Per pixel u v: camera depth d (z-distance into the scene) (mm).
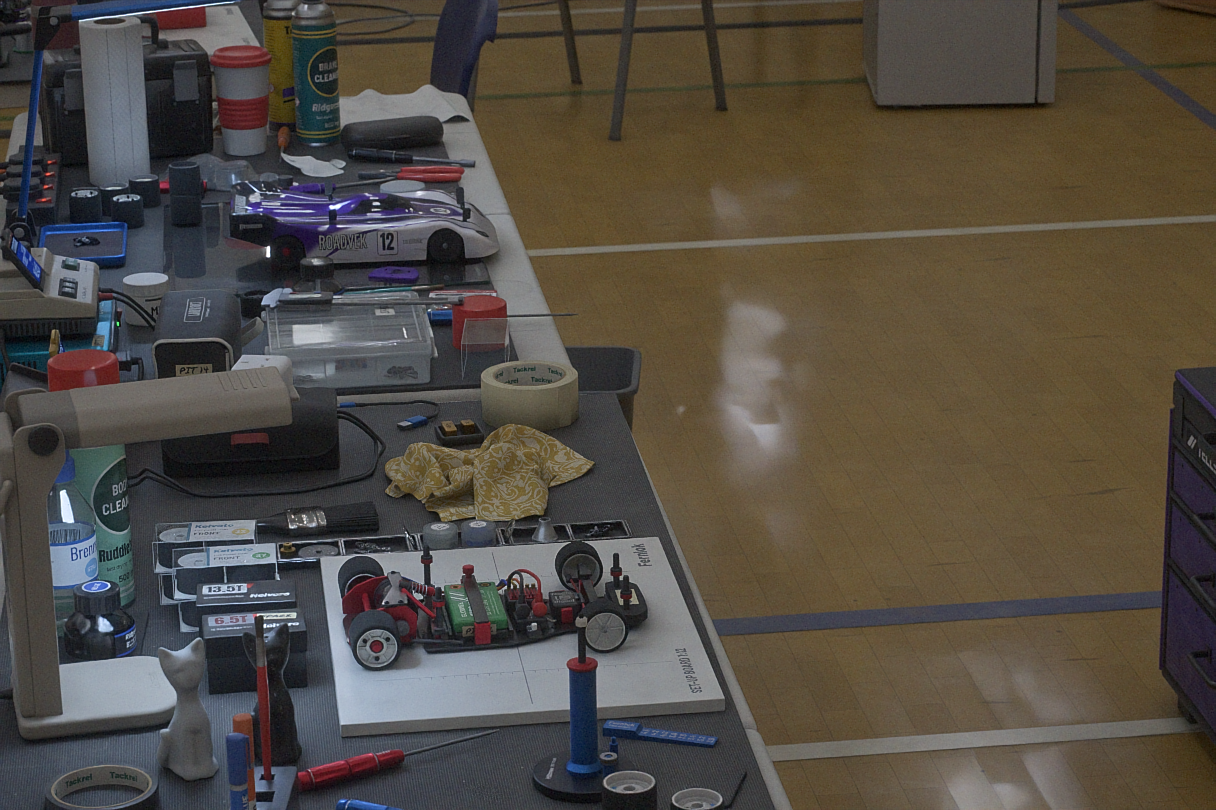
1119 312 6292
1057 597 4857
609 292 6489
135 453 3311
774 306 6373
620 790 2352
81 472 2840
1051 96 7986
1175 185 7239
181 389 2611
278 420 2600
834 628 4756
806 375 5938
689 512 5244
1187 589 4322
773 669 4612
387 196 4016
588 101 8163
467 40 5505
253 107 4520
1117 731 4383
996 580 4931
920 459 5476
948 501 5274
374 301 3631
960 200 7145
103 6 3963
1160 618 4772
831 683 4559
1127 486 5329
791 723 4429
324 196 4085
